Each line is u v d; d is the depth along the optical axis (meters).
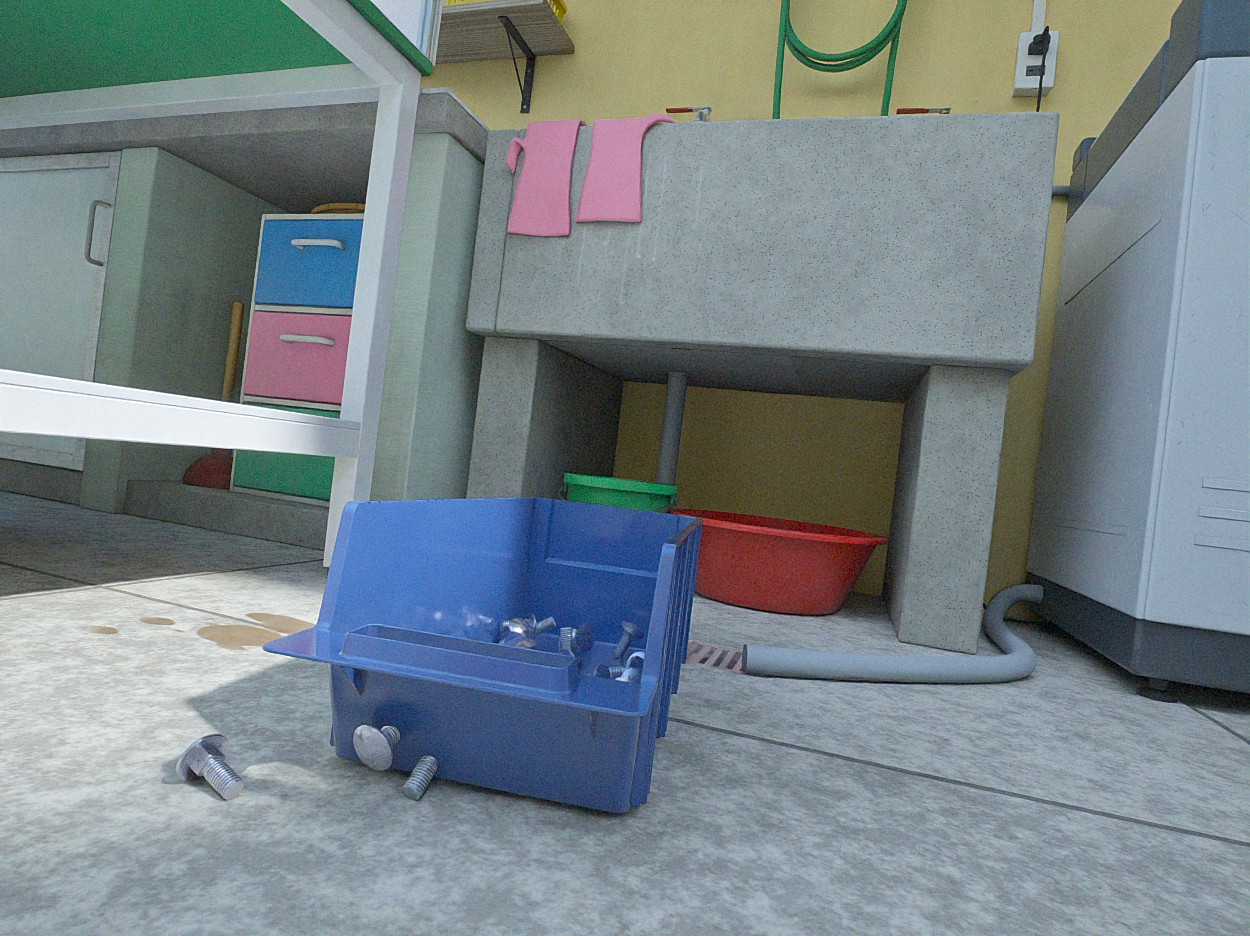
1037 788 0.551
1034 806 0.516
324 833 0.374
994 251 1.000
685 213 1.140
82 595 0.780
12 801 0.365
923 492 1.056
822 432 1.597
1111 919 0.377
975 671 0.847
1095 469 1.076
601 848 0.393
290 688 0.579
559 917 0.329
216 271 1.567
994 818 0.488
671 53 1.735
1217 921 0.384
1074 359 1.248
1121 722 0.763
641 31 1.760
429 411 1.240
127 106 1.176
